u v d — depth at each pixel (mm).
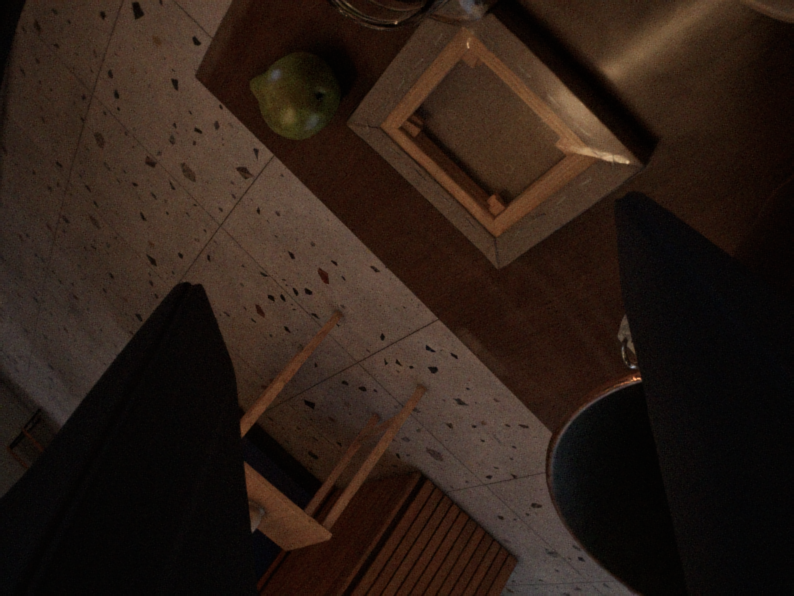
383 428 2198
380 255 616
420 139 488
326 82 475
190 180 2087
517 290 555
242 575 66
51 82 2152
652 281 58
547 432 1975
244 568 67
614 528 342
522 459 2136
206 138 1908
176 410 60
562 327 555
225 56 549
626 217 63
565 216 454
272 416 2918
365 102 479
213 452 65
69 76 2070
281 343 2450
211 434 66
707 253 52
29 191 2825
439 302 616
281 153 595
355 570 2283
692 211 421
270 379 2689
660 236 57
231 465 69
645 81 381
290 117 476
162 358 59
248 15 506
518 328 583
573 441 301
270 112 480
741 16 322
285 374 1970
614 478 337
